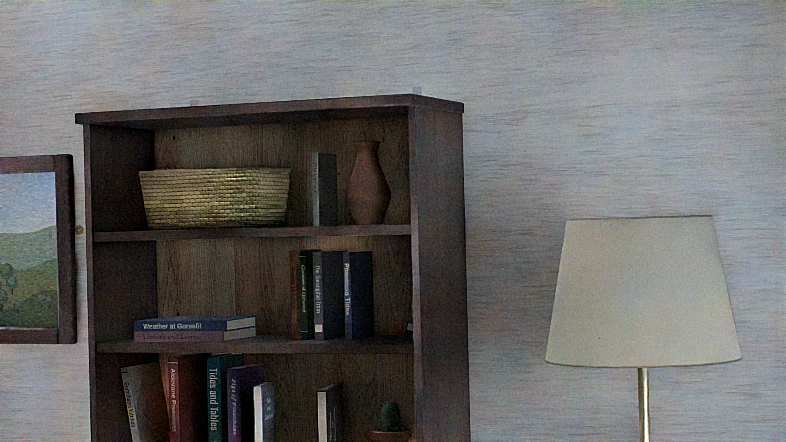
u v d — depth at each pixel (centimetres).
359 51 396.4
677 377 367.6
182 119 379.4
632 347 321.3
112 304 394.7
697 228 328.7
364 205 372.4
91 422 387.5
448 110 374.3
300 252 379.9
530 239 380.4
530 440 380.6
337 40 398.6
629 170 371.6
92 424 387.4
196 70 413.2
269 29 405.5
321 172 382.1
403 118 389.0
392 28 393.2
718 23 363.9
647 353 320.6
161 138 413.6
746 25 361.6
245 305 404.9
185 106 414.4
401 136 389.2
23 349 432.9
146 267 409.7
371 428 392.3
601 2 373.9
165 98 416.6
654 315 321.9
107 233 386.6
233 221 379.6
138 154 407.6
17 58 433.3
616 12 372.6
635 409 371.2
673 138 367.8
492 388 384.0
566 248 336.7
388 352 359.9
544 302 379.2
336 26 398.7
